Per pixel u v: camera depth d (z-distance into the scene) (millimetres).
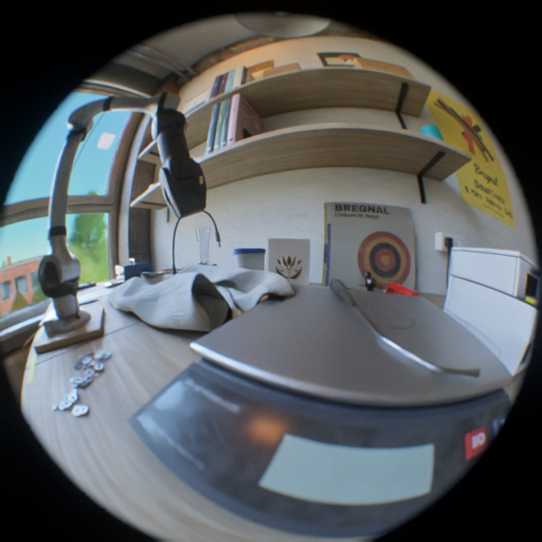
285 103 404
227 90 332
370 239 461
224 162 469
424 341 97
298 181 552
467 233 278
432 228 369
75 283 165
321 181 517
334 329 143
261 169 544
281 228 624
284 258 391
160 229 957
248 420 68
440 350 77
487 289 84
